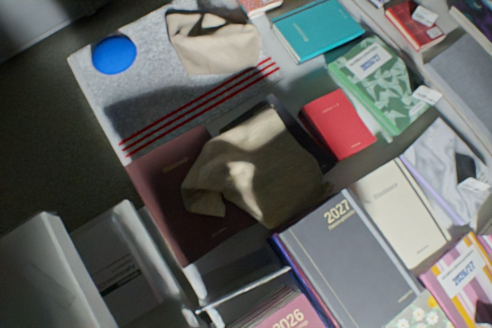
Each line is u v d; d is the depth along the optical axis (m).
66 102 1.375
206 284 0.600
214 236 0.541
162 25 0.782
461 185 0.606
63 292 0.277
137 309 0.605
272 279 0.602
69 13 1.432
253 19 0.792
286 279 0.602
